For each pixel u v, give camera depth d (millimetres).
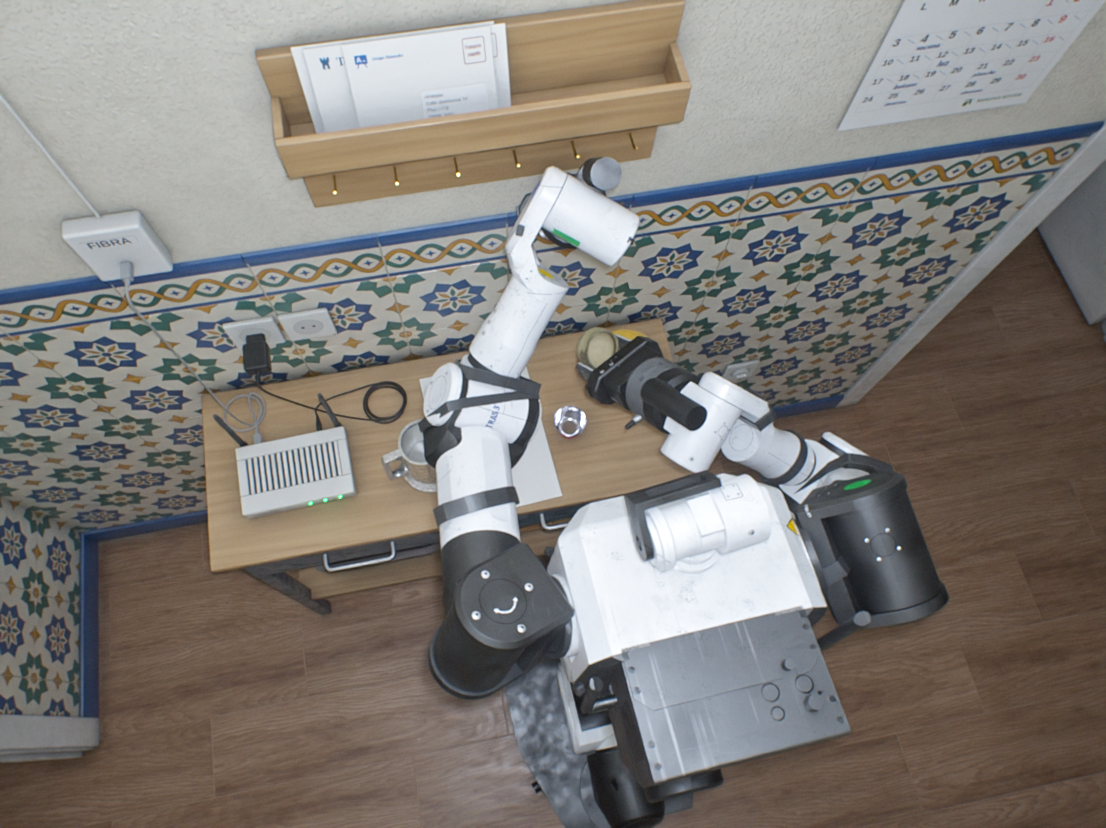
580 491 1482
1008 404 2444
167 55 845
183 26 817
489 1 861
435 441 943
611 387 1118
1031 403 2447
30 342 1284
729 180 1246
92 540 2199
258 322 1345
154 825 1985
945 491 2340
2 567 1792
